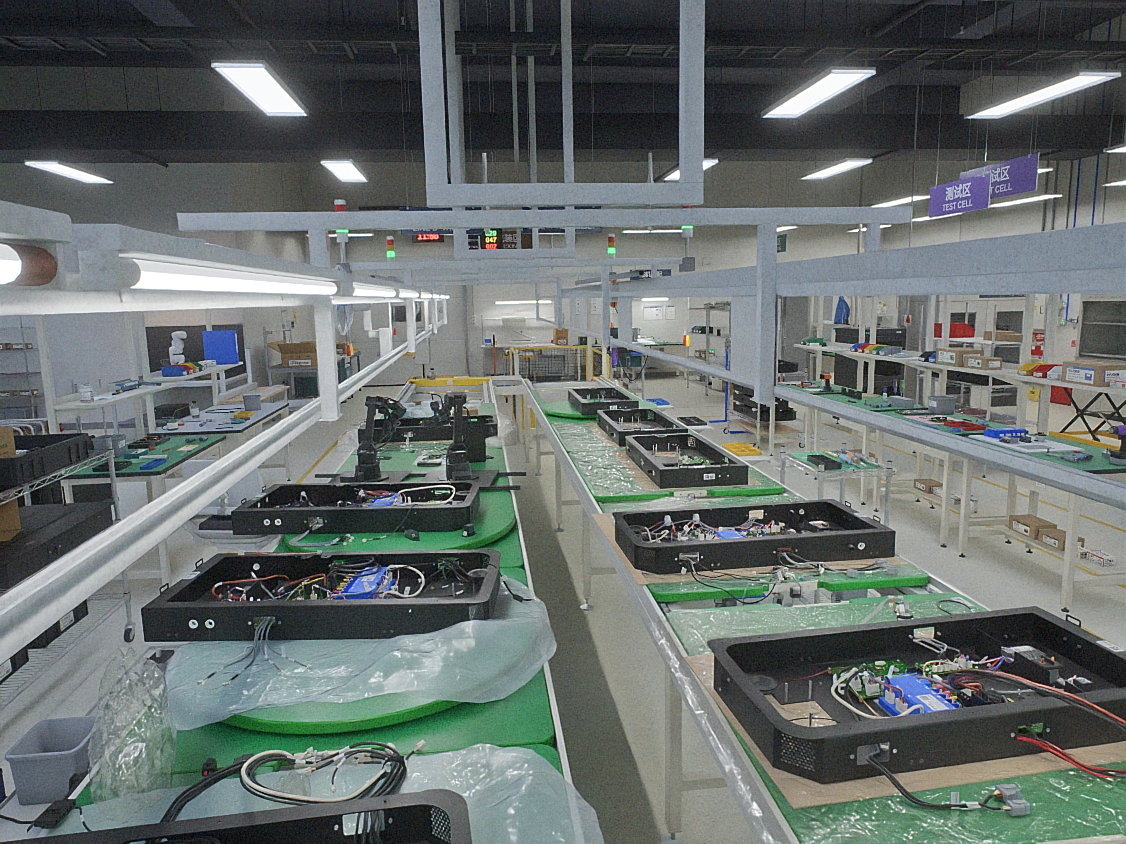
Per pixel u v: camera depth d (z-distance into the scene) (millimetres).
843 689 1834
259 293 1400
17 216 506
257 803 1471
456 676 1865
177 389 11153
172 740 1691
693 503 3519
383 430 4427
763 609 2324
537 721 1736
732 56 6130
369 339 15710
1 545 3231
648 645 3868
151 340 10901
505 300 15668
